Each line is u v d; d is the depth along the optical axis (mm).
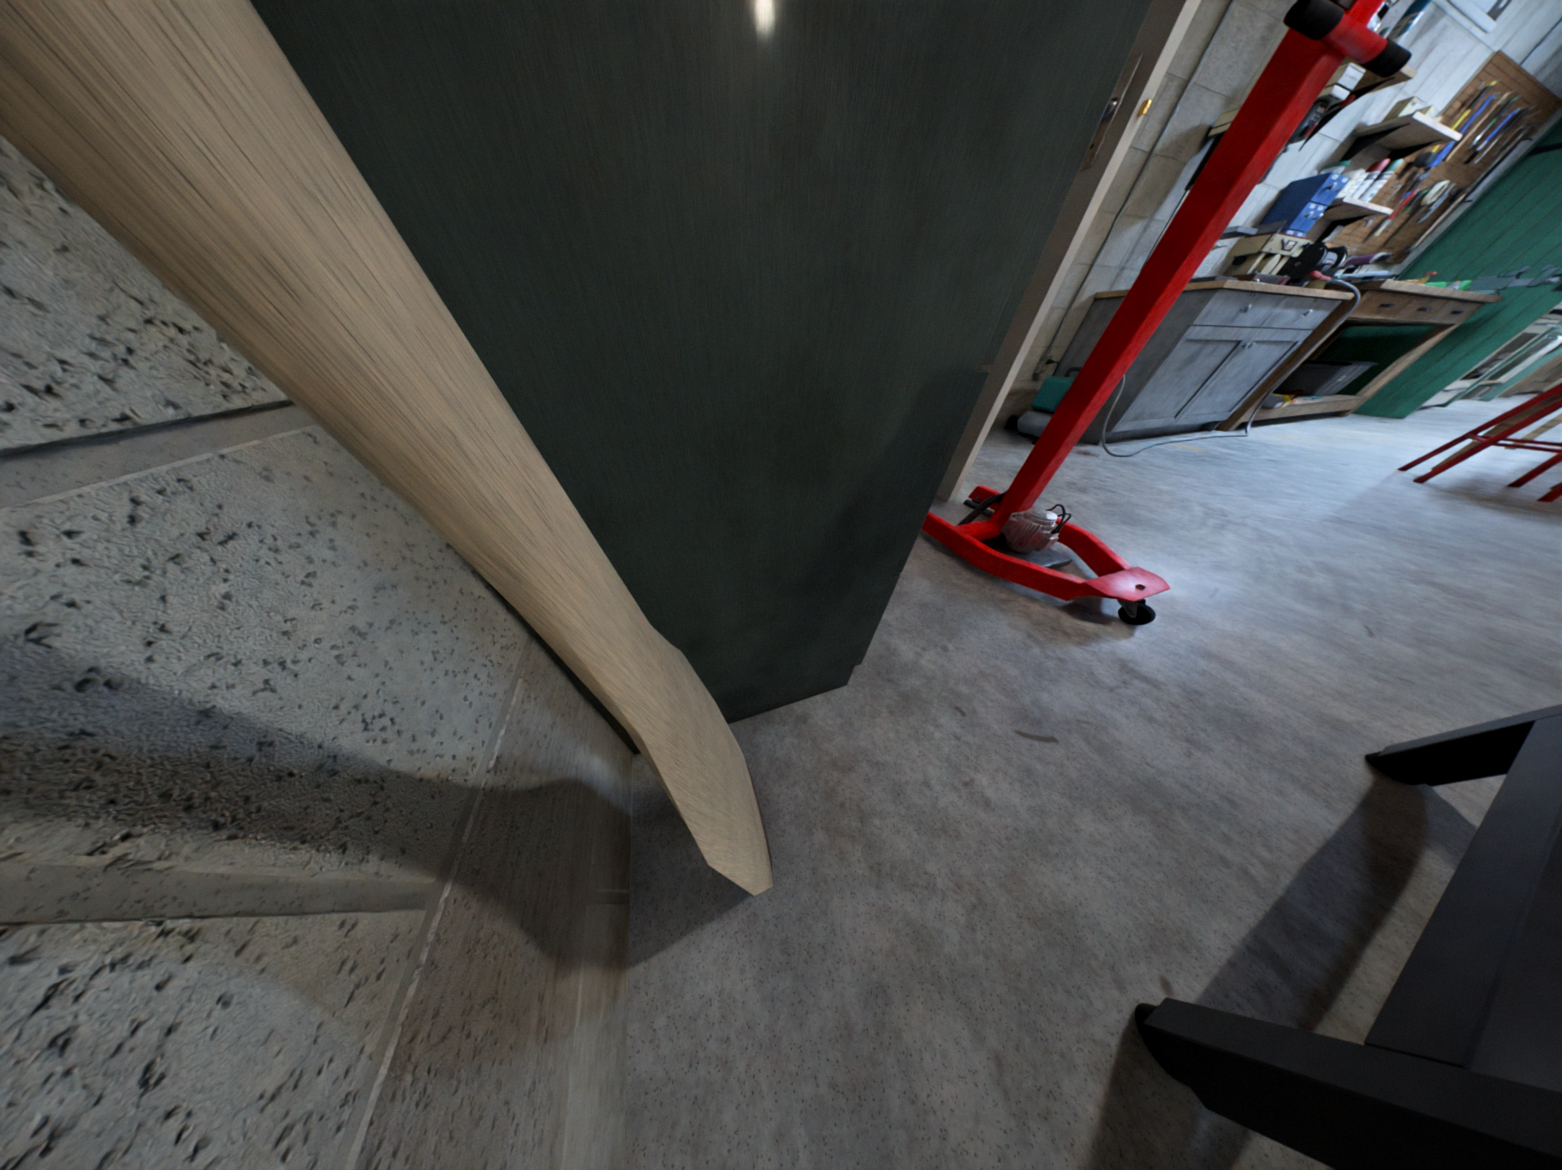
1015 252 201
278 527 121
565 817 276
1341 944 355
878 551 362
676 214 144
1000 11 136
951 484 1267
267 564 116
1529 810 297
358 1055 112
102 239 93
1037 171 177
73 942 69
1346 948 353
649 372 180
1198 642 712
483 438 56
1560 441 2258
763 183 146
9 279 78
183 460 102
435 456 52
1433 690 618
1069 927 364
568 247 140
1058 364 2021
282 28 94
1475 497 1408
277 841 104
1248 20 1320
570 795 292
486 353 153
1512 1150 154
